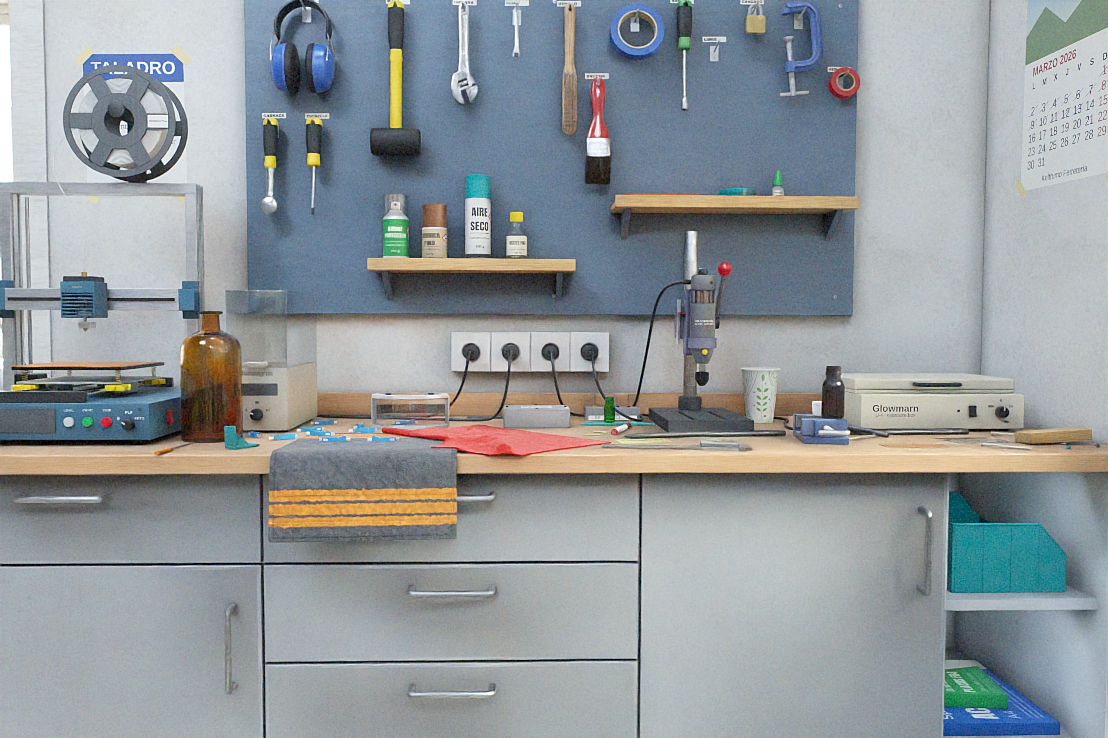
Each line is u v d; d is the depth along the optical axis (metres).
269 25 1.944
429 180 1.971
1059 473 1.678
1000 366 1.976
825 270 2.008
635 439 1.615
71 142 1.672
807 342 2.044
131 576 1.463
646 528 1.487
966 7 2.021
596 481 1.480
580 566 1.486
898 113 2.027
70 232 1.980
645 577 1.490
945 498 1.500
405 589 1.478
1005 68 1.958
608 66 1.972
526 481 1.477
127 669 1.470
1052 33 1.784
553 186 1.980
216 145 1.982
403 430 1.623
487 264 1.878
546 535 1.482
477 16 1.958
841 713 1.512
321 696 1.482
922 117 2.029
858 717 1.513
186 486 1.459
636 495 1.484
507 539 1.480
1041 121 1.821
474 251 1.906
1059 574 1.604
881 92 2.023
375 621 1.479
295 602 1.474
